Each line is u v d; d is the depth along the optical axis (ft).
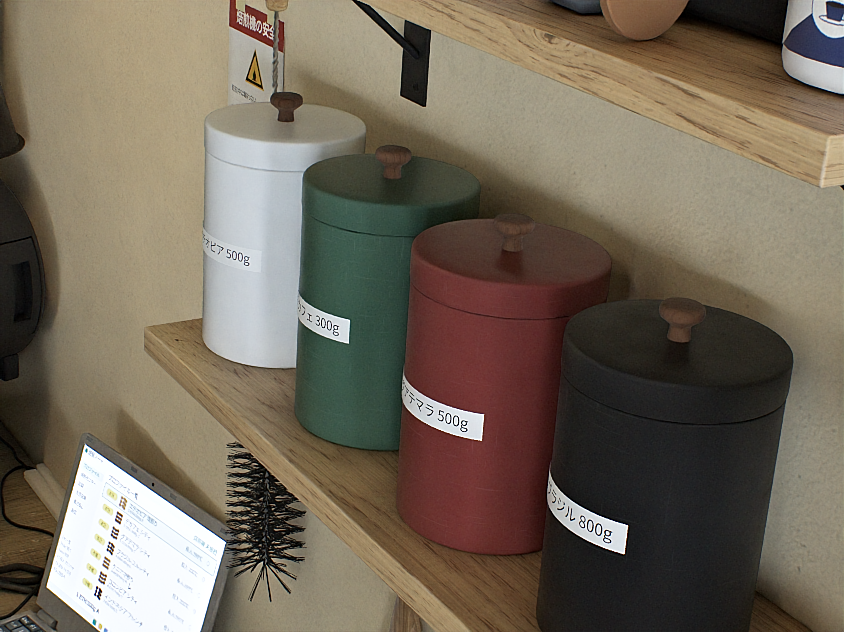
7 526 6.364
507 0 2.550
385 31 3.644
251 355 3.740
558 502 2.665
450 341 2.892
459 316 2.865
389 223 3.198
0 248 5.971
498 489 2.963
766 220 2.809
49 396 6.573
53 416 6.565
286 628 4.843
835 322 2.701
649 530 2.554
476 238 3.024
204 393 3.658
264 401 3.581
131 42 5.252
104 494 5.488
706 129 2.072
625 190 3.137
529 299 2.824
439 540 3.036
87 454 5.574
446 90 3.645
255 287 3.676
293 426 3.473
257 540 4.938
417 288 2.936
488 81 3.494
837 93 2.097
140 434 5.705
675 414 2.473
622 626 2.627
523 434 2.926
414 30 3.707
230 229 3.655
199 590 5.101
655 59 2.217
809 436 2.793
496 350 2.862
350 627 4.464
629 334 2.627
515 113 3.423
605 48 2.263
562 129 3.286
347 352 3.318
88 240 5.890
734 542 2.592
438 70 3.662
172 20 4.936
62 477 6.577
